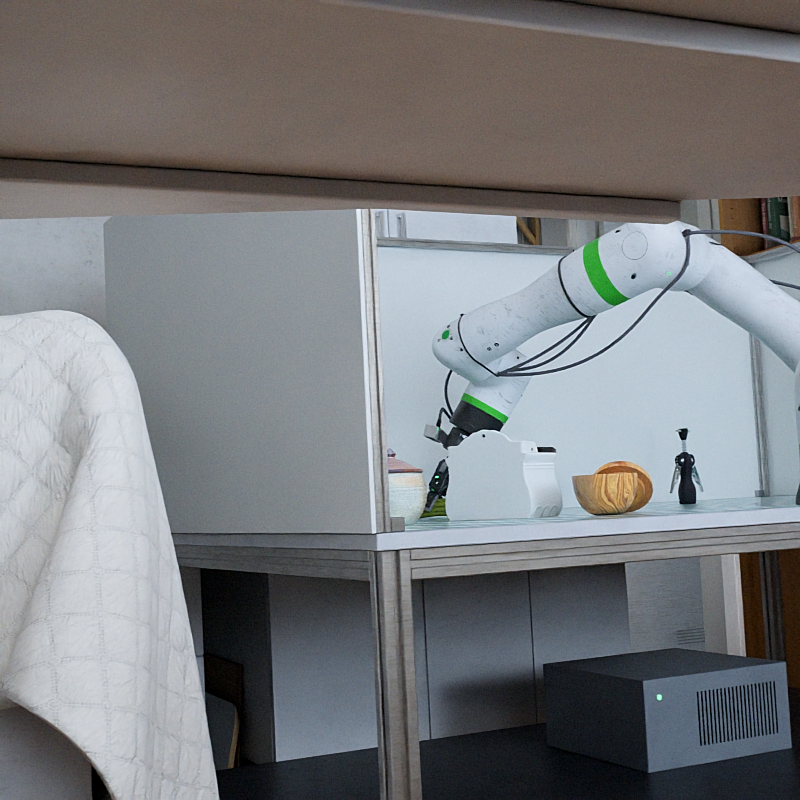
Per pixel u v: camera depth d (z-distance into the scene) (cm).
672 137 31.6
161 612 137.3
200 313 212.3
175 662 140.0
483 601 317.2
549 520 176.4
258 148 30.7
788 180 36.7
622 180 35.7
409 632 154.5
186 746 140.5
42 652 120.0
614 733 255.0
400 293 304.2
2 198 34.2
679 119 30.0
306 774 259.9
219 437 204.0
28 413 135.1
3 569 132.4
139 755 122.7
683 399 339.3
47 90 25.8
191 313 216.8
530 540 163.5
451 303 310.2
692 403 340.6
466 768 258.0
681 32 23.4
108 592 124.5
